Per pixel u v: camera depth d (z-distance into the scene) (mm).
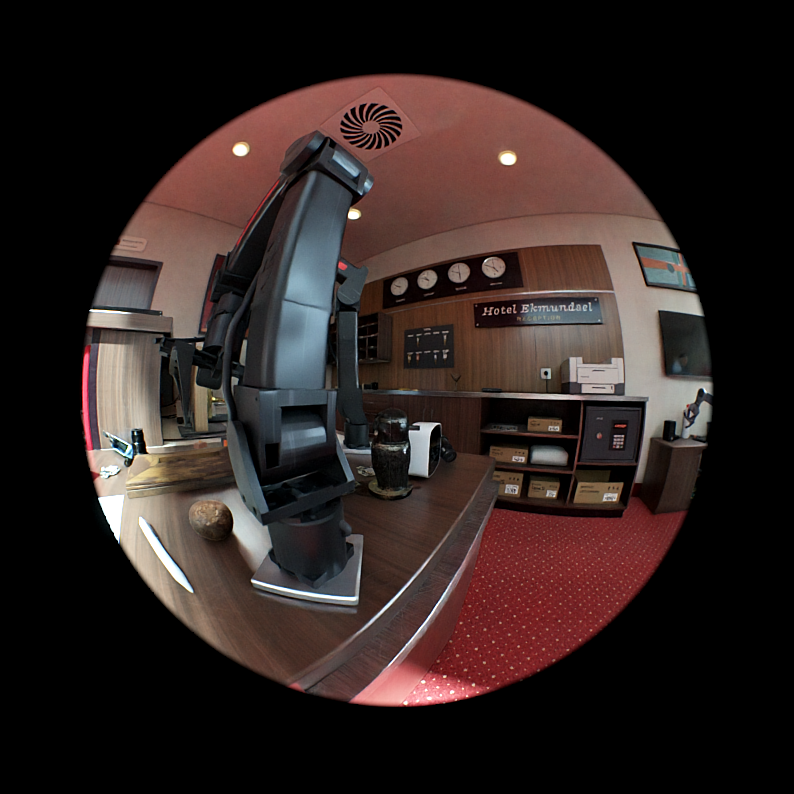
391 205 1681
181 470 206
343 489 150
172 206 854
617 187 634
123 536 60
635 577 330
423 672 249
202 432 476
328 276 144
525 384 1664
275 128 600
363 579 131
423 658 209
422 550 172
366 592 117
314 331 140
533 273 1570
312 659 51
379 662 66
